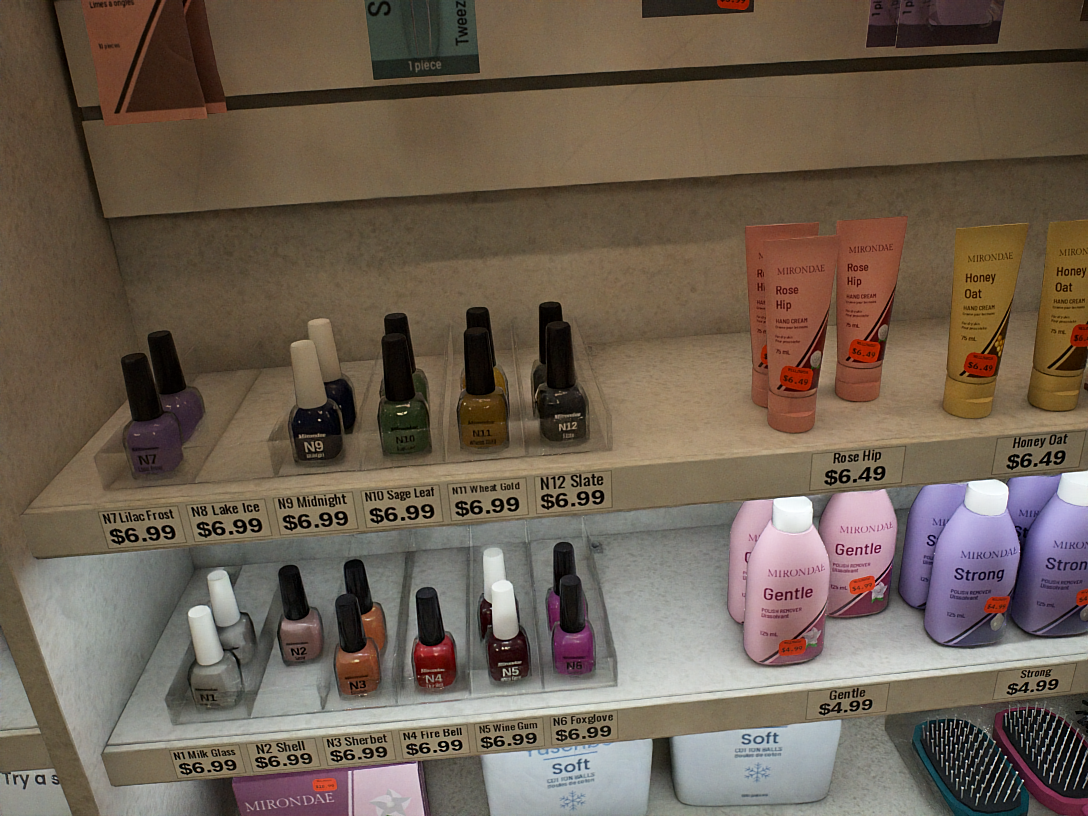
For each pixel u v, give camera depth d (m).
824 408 0.572
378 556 0.771
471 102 0.615
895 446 0.522
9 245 0.509
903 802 0.788
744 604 0.644
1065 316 0.526
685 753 0.768
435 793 0.828
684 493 0.523
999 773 0.785
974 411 0.542
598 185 0.664
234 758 0.578
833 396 0.589
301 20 0.586
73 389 0.574
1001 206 0.693
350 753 0.583
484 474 0.514
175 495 0.509
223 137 0.612
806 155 0.646
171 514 0.504
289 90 0.603
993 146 0.653
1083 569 0.597
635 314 0.707
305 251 0.667
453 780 0.842
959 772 0.789
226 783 0.802
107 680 0.588
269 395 0.645
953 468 0.531
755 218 0.683
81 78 0.590
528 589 0.714
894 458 0.525
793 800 0.789
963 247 0.513
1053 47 0.628
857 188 0.679
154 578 0.681
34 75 0.551
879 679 0.595
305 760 0.583
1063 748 0.806
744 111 0.631
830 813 0.782
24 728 0.566
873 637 0.635
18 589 0.491
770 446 0.526
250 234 0.659
